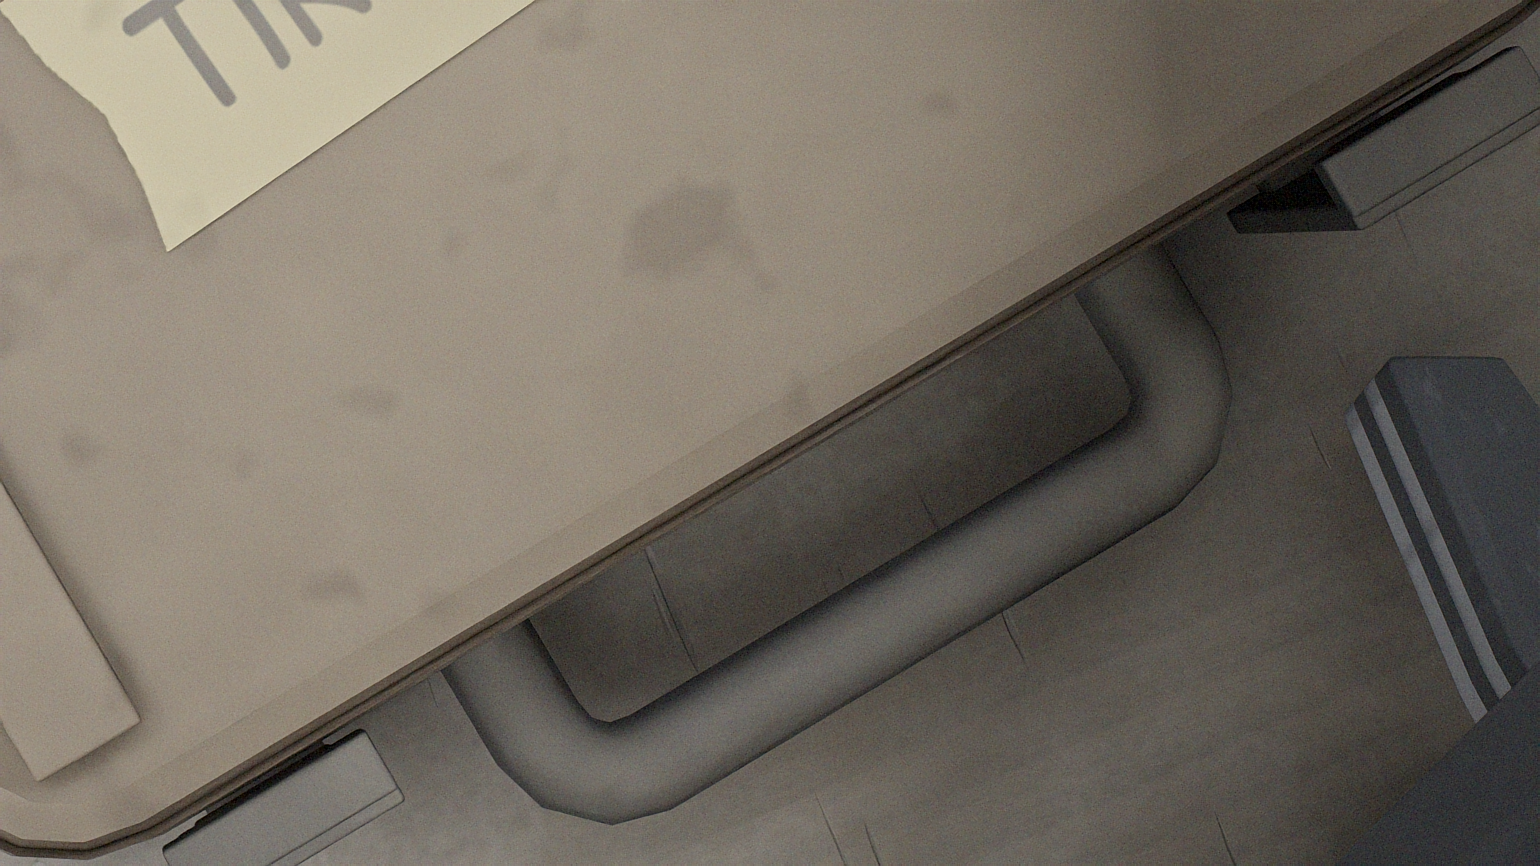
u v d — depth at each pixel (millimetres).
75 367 394
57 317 394
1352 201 404
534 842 451
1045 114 397
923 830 452
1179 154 395
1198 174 396
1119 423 434
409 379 394
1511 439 427
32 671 387
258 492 393
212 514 393
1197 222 457
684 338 395
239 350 394
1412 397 431
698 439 393
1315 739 454
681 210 396
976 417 455
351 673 391
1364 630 455
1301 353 456
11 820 390
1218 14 398
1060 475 431
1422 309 457
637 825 452
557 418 394
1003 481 455
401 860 451
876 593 428
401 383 394
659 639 453
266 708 390
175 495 393
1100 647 454
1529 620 403
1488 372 436
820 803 452
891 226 396
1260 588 455
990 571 426
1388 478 433
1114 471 428
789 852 452
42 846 394
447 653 397
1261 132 396
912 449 455
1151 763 453
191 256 395
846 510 454
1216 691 454
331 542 393
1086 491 428
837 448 455
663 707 429
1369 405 439
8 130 395
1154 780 453
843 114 397
